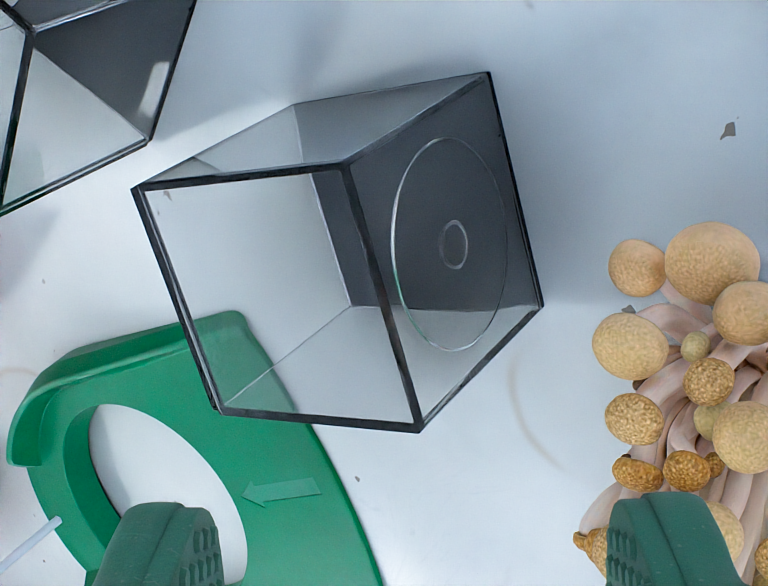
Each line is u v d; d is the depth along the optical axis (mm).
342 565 446
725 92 262
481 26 293
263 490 450
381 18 311
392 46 314
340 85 332
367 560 436
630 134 283
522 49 289
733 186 273
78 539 544
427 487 397
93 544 539
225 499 483
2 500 625
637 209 292
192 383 441
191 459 484
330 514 435
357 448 411
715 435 226
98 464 537
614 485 271
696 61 263
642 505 127
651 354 234
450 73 306
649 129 279
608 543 135
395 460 401
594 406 333
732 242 236
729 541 221
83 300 474
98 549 539
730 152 269
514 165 308
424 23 304
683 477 234
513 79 295
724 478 272
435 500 398
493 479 375
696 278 240
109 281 456
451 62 305
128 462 518
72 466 525
